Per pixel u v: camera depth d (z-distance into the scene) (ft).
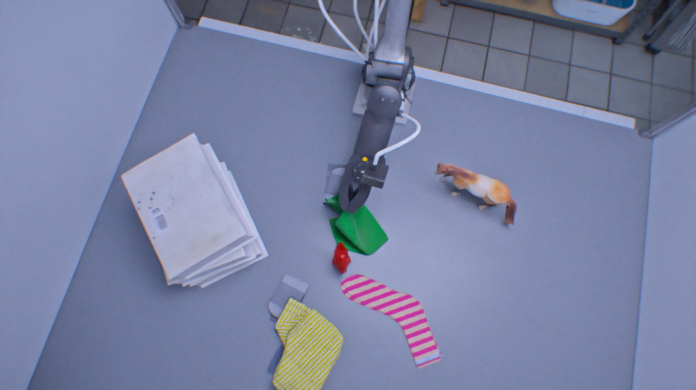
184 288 3.362
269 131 3.715
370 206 3.556
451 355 3.265
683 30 6.610
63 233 3.148
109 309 3.312
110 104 3.314
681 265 3.031
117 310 3.311
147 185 2.849
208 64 3.874
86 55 2.937
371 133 2.863
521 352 3.278
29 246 2.852
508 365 3.252
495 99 3.827
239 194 3.551
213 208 2.773
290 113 3.761
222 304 3.336
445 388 3.204
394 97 2.756
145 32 3.515
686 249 3.021
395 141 3.708
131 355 3.228
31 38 2.473
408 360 3.251
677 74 6.864
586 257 3.474
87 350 3.231
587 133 3.757
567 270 3.445
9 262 2.717
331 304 3.349
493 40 6.966
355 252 3.440
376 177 2.608
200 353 3.240
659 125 3.594
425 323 3.309
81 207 3.276
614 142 3.739
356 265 3.430
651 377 3.044
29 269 2.901
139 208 2.820
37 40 2.517
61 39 2.691
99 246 3.436
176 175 2.848
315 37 6.927
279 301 3.296
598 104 6.699
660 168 3.545
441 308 3.354
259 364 3.227
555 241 3.504
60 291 3.267
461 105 3.807
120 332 3.269
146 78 3.691
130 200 3.538
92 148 3.236
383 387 3.199
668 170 3.435
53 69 2.689
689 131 3.294
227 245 2.732
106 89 3.225
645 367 3.131
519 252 3.477
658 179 3.536
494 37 6.981
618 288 3.413
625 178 3.655
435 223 3.528
